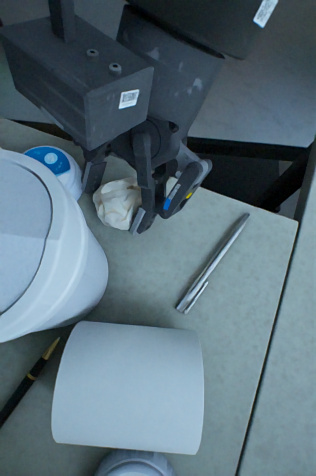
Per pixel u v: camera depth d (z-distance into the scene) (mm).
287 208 1079
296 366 271
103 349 196
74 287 167
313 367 271
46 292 136
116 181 287
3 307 135
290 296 290
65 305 183
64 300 163
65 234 136
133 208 264
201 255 301
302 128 517
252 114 524
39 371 259
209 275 289
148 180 222
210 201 320
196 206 318
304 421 257
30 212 142
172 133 197
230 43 146
